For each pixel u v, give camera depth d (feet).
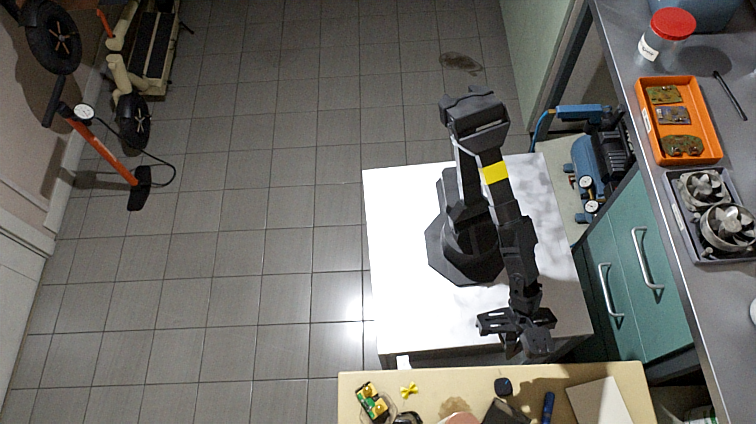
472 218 3.569
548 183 4.180
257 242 6.821
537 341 2.842
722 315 3.123
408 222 4.097
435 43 8.268
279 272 6.605
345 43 8.395
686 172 3.554
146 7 9.105
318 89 7.987
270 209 7.042
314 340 6.167
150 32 8.088
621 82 3.993
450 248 3.723
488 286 3.810
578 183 5.721
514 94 7.691
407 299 3.804
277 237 6.839
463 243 3.693
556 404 3.434
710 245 3.241
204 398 5.936
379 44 8.337
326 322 6.266
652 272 3.704
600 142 5.679
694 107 3.833
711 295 3.184
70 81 7.565
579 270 5.223
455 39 8.281
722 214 3.230
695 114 3.803
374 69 8.097
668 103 3.864
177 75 8.302
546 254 3.898
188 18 8.905
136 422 5.861
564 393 3.462
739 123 3.750
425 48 8.232
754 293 3.172
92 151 7.698
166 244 6.893
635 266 3.968
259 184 7.240
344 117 7.693
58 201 7.104
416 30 8.429
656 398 4.102
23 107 6.577
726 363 2.995
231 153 7.519
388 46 8.303
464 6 8.615
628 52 4.127
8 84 6.340
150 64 7.790
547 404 3.386
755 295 3.166
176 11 8.510
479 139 2.790
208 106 7.960
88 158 7.642
